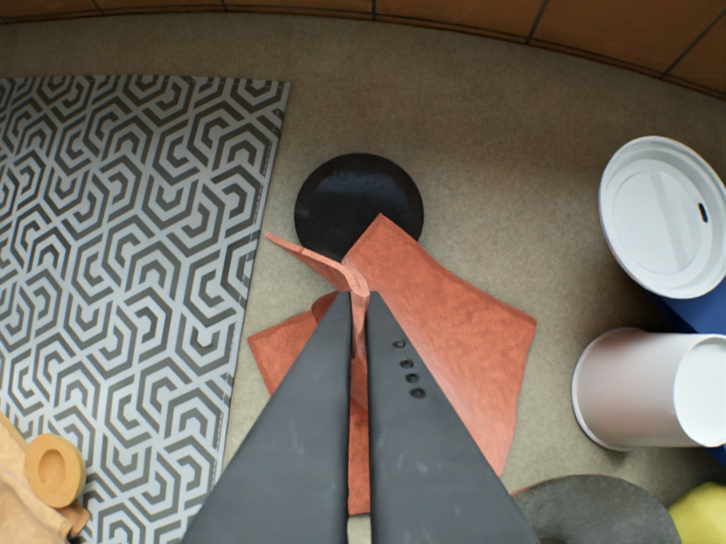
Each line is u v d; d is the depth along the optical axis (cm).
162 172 29.8
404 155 30.1
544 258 29.0
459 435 10.3
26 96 31.1
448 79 30.9
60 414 27.6
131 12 32.6
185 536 7.6
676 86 30.9
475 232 29.3
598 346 27.5
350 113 30.5
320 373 12.5
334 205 28.2
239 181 29.7
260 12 32.5
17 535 26.1
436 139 30.2
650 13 25.1
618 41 28.8
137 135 30.3
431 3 29.4
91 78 31.1
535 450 27.4
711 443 18.2
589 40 29.6
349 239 27.9
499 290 28.8
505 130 30.3
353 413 26.8
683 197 21.5
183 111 30.5
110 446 27.3
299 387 11.9
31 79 31.3
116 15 32.3
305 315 28.4
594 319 28.5
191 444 27.4
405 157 30.1
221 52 31.4
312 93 30.8
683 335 21.1
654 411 20.1
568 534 23.9
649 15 25.3
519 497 21.2
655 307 28.5
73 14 32.7
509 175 29.8
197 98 30.6
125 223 29.4
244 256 29.0
